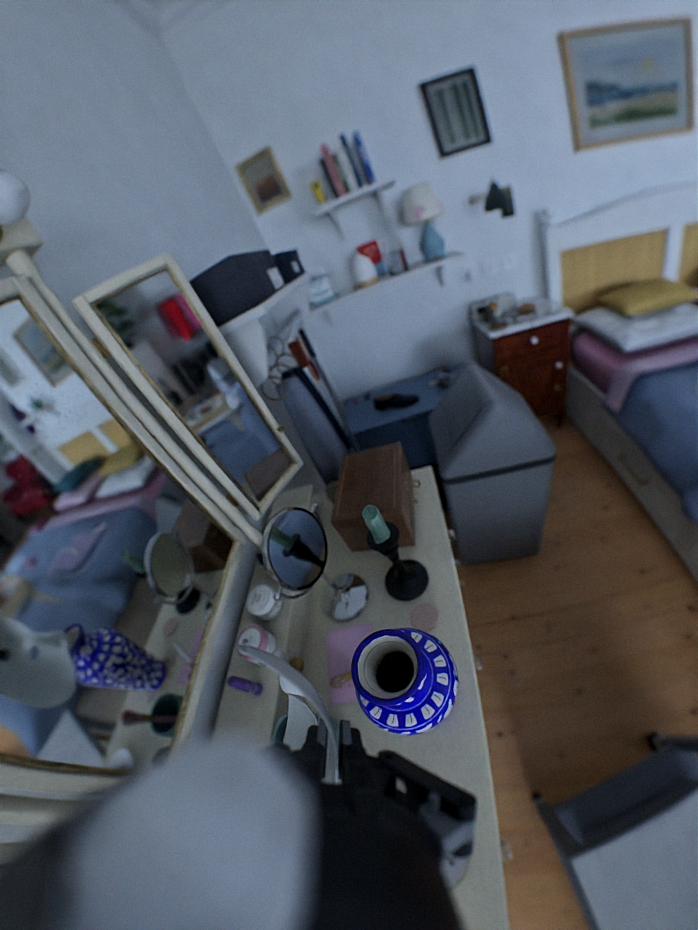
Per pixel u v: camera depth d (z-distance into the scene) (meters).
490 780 0.300
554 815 0.437
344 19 0.684
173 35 0.682
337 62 0.805
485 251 1.326
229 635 0.561
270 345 0.803
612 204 1.024
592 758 0.621
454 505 0.998
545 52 0.684
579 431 1.550
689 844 0.193
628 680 0.720
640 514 1.077
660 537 0.971
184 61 0.767
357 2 0.636
